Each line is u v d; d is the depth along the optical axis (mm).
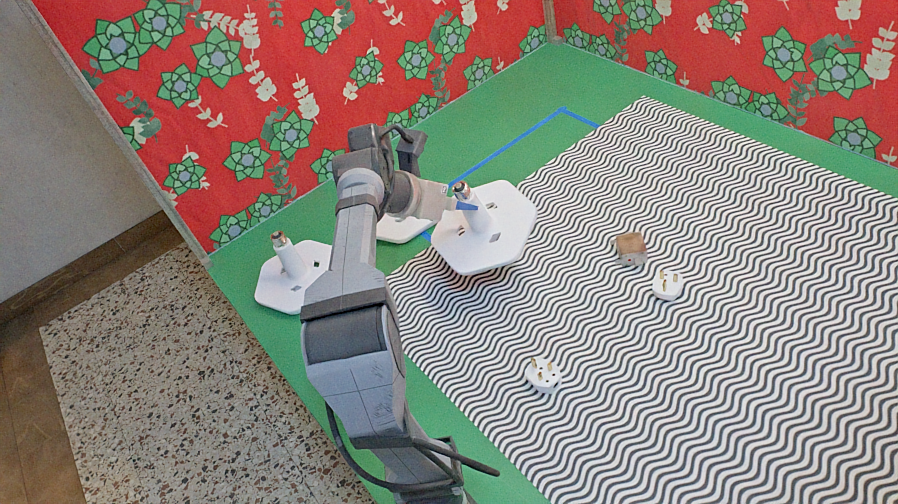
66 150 2397
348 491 1756
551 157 1393
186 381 2155
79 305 2551
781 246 1097
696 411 932
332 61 1374
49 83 2256
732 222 1157
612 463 907
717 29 1292
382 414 615
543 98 1549
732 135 1312
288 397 2016
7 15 2090
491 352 1081
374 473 979
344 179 766
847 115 1174
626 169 1313
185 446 1976
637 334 1042
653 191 1253
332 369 593
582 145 1395
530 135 1462
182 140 1264
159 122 1221
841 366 928
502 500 908
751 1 1196
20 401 2262
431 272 1237
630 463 902
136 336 2357
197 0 1157
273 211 1467
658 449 906
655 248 1155
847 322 973
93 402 2183
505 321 1119
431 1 1447
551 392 999
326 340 594
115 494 1913
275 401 2017
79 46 1081
